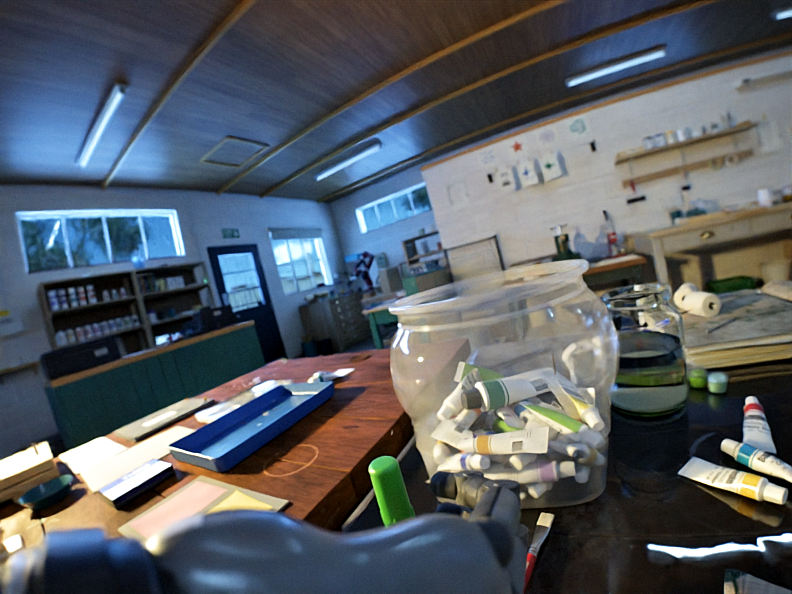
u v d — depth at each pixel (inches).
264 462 16.79
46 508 14.41
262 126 120.16
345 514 13.29
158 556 2.12
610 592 6.24
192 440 20.65
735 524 6.24
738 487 6.88
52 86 60.45
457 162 117.38
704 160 75.76
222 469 16.13
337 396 25.50
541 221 107.11
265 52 79.84
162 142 106.59
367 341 220.92
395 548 2.86
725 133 67.89
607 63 117.44
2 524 12.72
